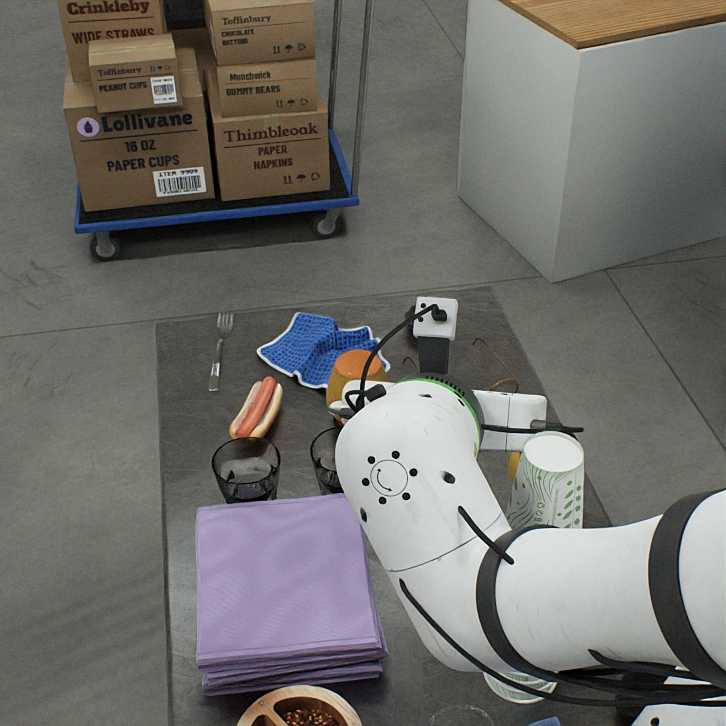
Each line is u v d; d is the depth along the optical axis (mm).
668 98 2956
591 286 3198
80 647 2160
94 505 2485
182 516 1291
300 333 1576
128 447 2646
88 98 3105
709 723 756
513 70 3074
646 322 3044
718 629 549
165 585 1207
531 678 1049
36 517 2456
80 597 2264
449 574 754
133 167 3211
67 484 2543
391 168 3834
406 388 831
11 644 2168
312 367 1506
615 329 3019
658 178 3131
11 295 3203
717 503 577
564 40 2787
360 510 779
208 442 1399
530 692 698
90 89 3157
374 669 1093
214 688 1079
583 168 2980
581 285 3203
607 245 3212
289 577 1132
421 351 913
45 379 2871
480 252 3363
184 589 1199
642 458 2587
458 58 4665
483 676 1101
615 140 2967
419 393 814
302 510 1215
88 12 3069
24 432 2697
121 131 3130
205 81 3394
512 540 732
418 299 911
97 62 2940
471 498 764
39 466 2595
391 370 1517
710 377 2837
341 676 1098
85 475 2567
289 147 3243
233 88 3112
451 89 4395
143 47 3025
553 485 882
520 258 3331
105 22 3095
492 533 766
